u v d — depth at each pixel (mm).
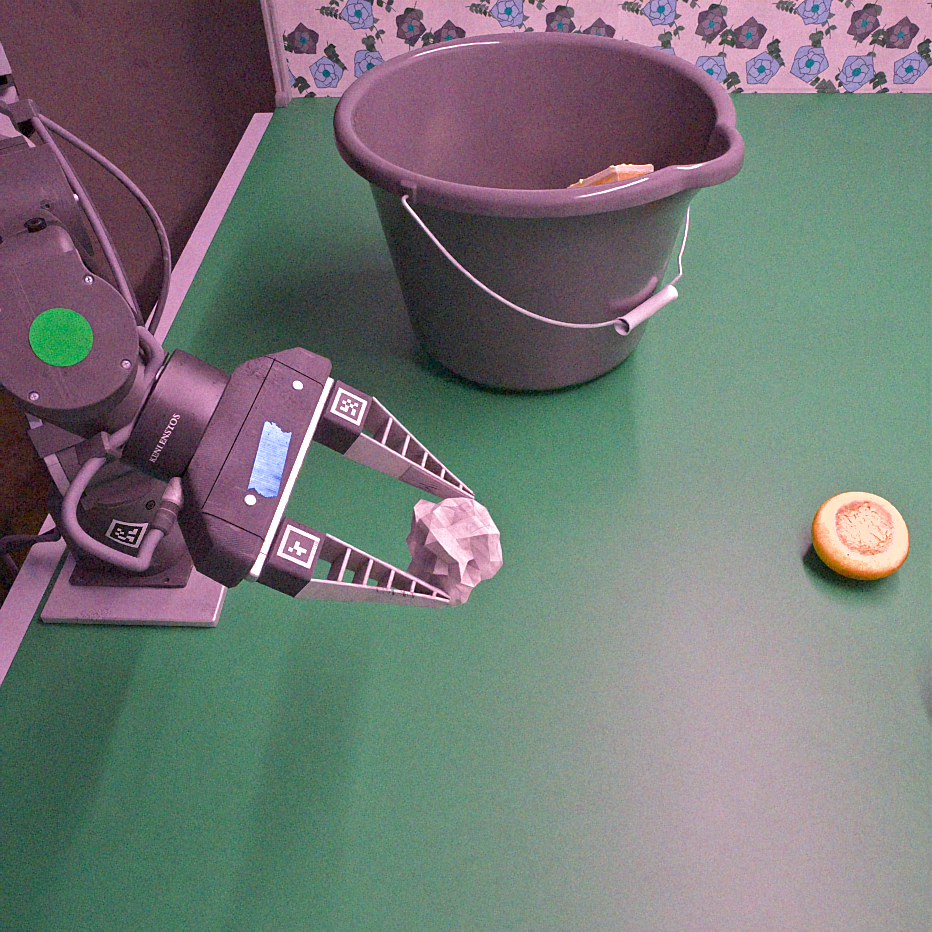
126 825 562
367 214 1109
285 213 1118
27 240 345
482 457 793
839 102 1312
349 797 572
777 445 793
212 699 626
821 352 886
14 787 582
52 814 568
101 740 605
